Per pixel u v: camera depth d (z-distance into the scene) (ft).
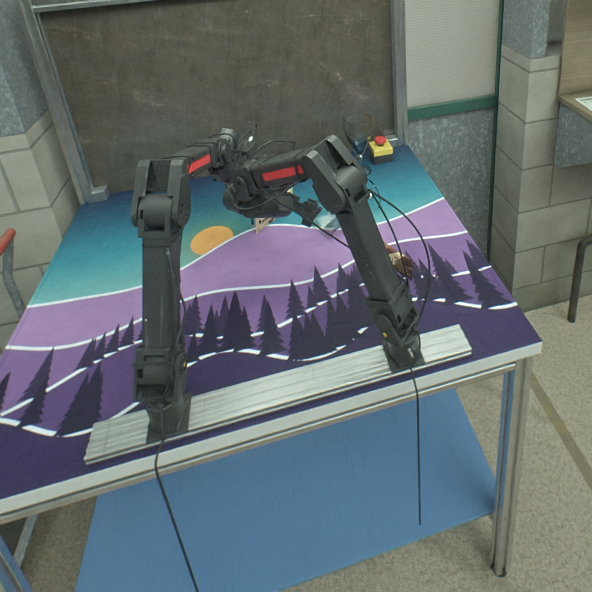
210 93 4.941
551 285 6.678
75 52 4.482
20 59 4.376
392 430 4.664
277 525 4.013
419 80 5.948
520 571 4.207
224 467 4.449
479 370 3.060
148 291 2.624
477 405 5.571
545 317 6.640
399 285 2.904
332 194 2.669
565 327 6.473
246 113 5.115
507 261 6.550
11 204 4.470
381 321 2.821
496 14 5.883
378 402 3.000
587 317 6.600
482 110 6.328
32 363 3.194
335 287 3.652
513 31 5.564
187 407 2.765
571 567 4.211
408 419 4.752
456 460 4.386
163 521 4.088
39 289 3.819
